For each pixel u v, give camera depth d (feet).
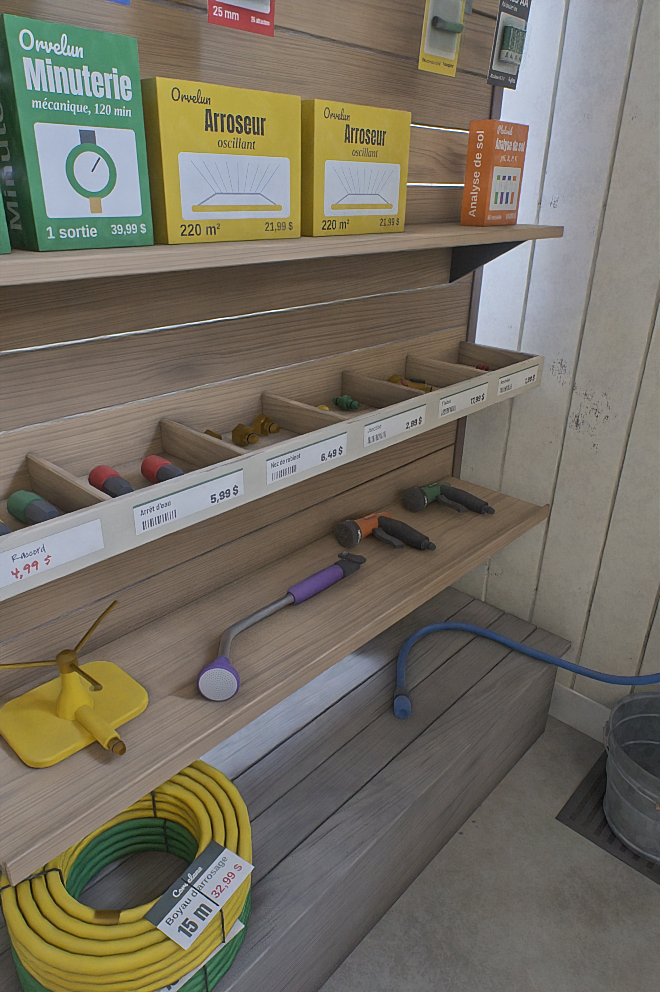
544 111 4.445
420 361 4.417
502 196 4.019
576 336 4.747
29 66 1.922
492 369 4.797
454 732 4.357
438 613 5.567
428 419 3.697
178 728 2.843
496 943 4.101
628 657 5.217
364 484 4.590
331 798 3.871
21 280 1.903
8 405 2.639
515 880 4.476
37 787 2.554
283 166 2.671
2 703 2.958
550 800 5.067
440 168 4.156
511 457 5.401
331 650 3.284
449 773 4.331
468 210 3.991
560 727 5.756
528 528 4.679
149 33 2.603
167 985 2.715
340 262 3.760
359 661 4.987
